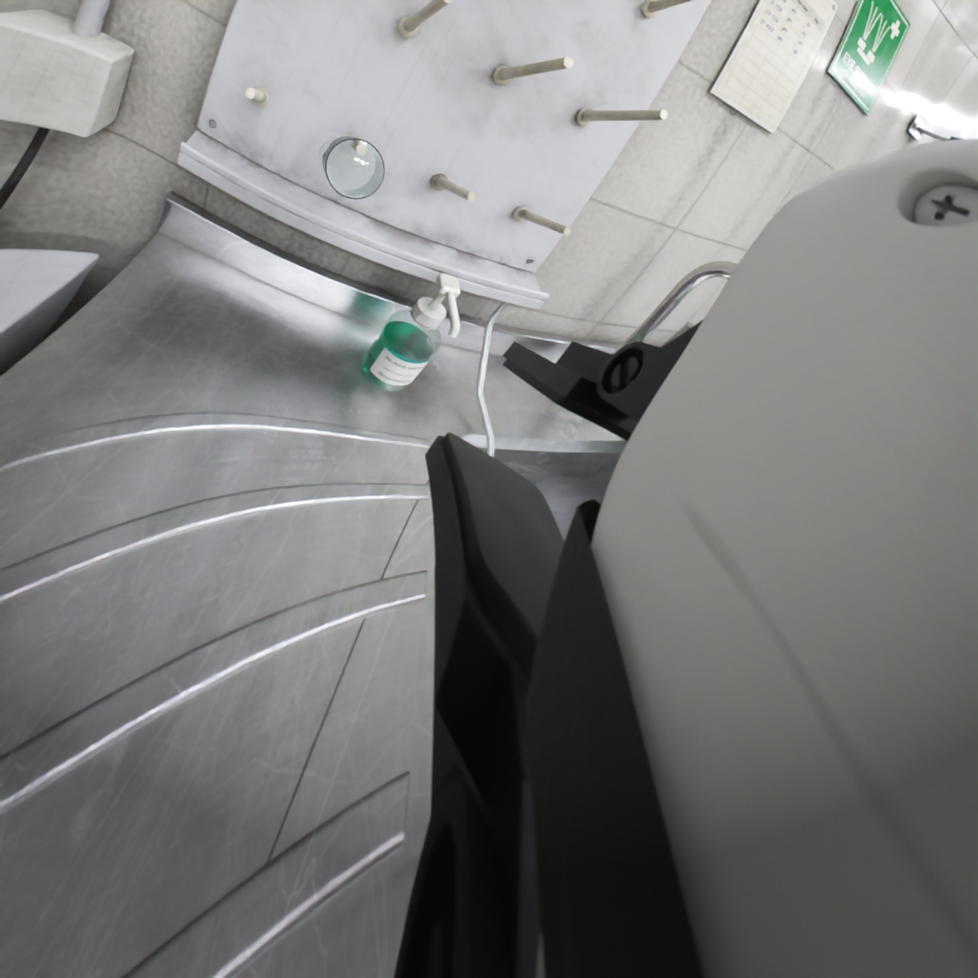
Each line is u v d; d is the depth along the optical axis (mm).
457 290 437
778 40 588
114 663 257
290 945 246
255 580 282
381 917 258
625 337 694
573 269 614
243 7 408
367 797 265
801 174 690
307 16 427
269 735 261
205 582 276
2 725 245
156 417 311
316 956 248
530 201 539
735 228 678
